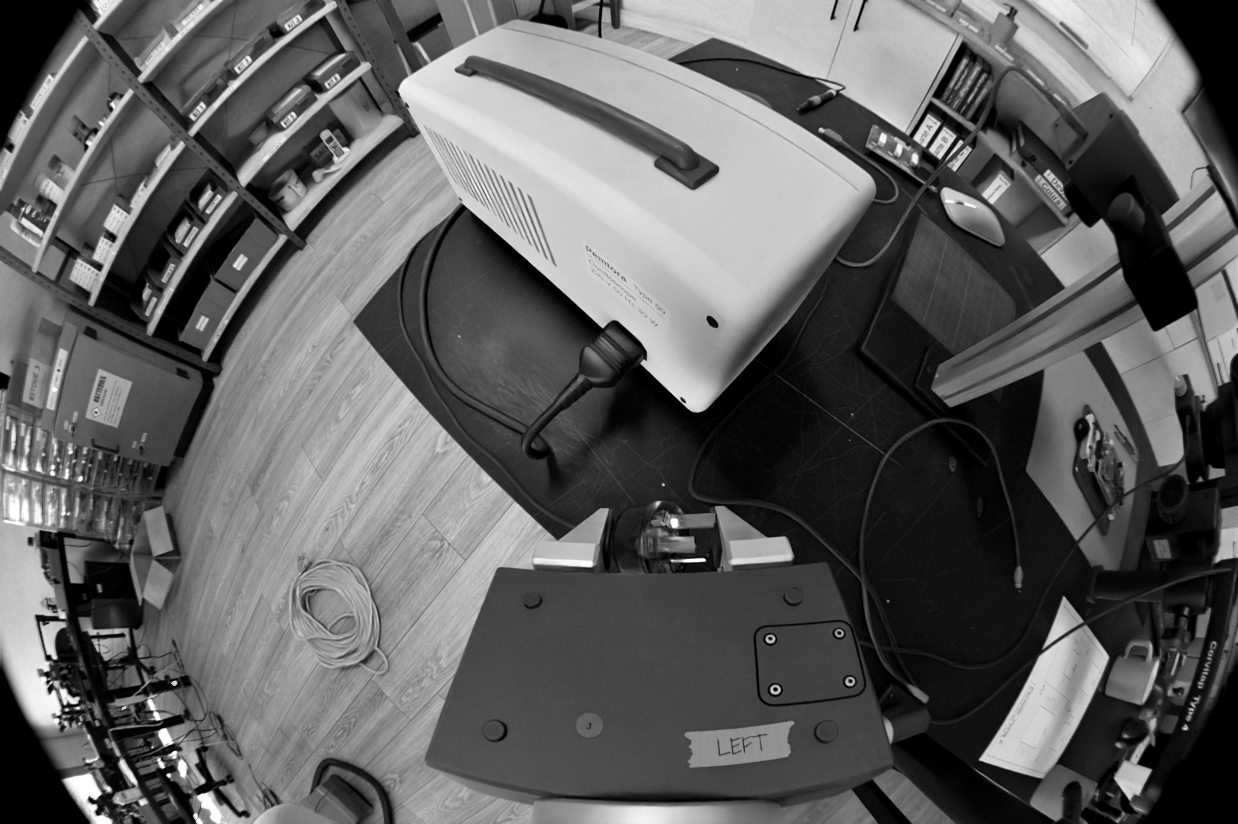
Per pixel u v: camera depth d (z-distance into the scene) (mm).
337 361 1159
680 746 67
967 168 1045
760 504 257
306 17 598
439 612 938
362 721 840
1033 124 605
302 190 1231
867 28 704
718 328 141
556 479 276
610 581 117
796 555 250
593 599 111
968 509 242
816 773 53
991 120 706
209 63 495
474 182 237
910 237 294
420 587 958
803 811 683
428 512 1011
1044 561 213
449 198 1297
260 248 1141
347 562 984
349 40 1011
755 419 276
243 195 903
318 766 739
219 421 1160
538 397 291
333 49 984
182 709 757
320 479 1057
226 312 1139
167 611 931
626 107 152
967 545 234
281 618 938
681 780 59
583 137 147
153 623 905
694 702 77
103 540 728
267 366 1194
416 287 327
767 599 103
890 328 273
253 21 524
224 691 833
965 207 297
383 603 949
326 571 950
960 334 266
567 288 270
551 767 63
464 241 335
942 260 286
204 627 918
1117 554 183
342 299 1226
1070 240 638
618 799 56
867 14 654
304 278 1285
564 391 234
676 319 165
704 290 130
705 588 111
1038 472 236
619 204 136
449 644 913
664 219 132
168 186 696
